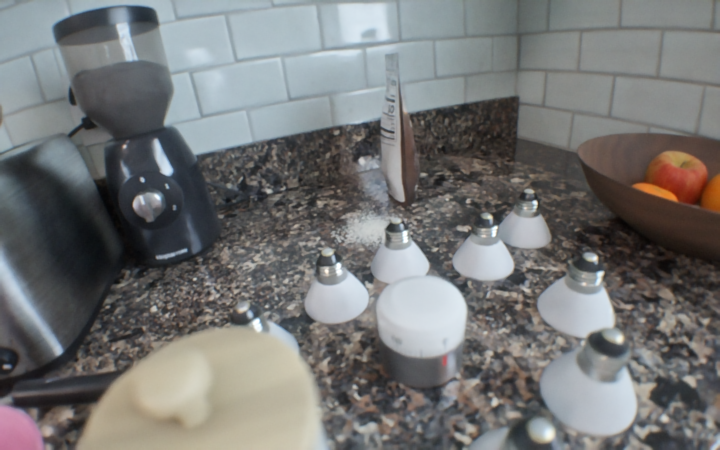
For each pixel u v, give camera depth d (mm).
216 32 495
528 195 353
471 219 434
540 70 658
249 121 568
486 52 674
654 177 363
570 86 602
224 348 132
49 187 295
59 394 207
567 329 245
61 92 445
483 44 664
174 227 390
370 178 623
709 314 229
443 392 218
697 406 167
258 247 435
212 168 559
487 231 314
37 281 250
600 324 236
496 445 157
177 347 134
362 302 304
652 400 181
